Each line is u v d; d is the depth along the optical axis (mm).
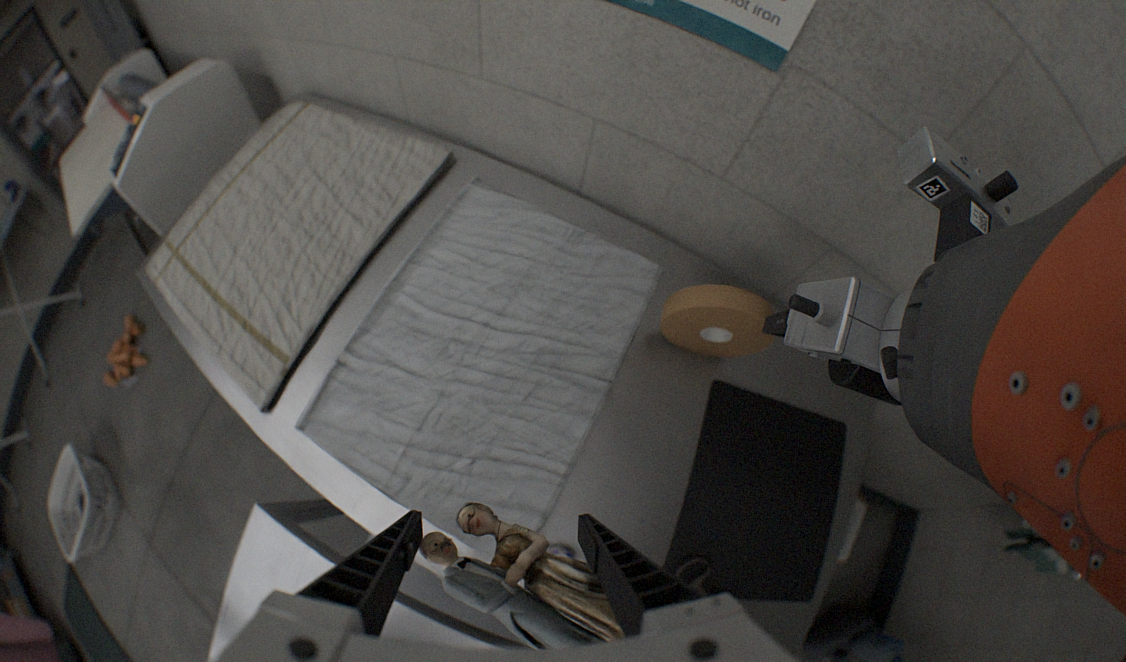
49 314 958
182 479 971
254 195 577
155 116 461
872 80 261
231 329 469
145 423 1013
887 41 218
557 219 613
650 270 592
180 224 533
